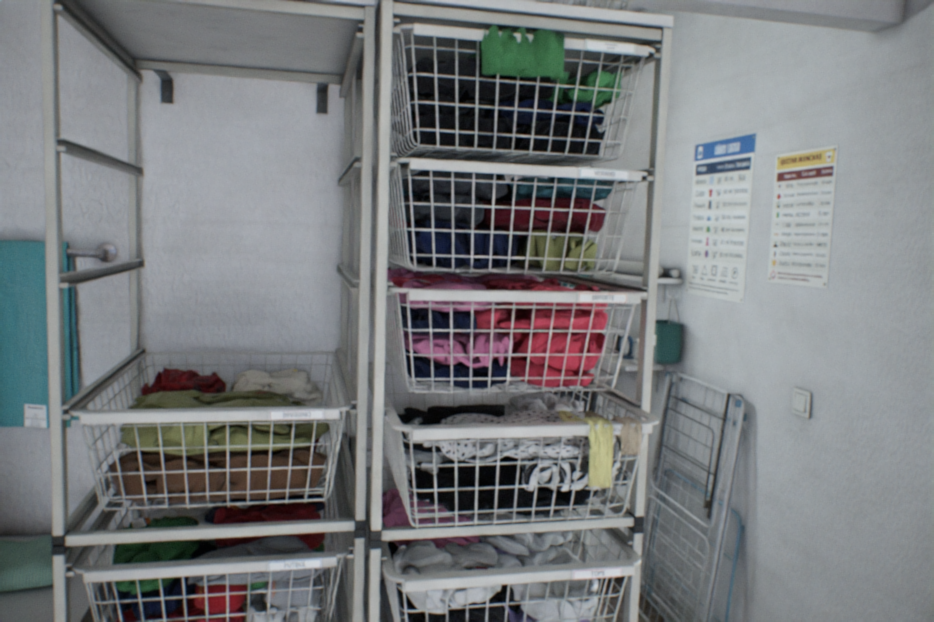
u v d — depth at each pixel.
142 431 1.168
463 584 1.108
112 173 1.604
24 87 1.551
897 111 2.004
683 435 2.969
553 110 1.173
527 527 1.198
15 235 1.576
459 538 1.344
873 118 2.088
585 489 1.225
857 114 2.149
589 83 1.168
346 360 1.662
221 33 1.291
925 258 1.909
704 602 2.840
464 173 1.151
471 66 1.118
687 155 3.096
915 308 1.939
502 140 1.172
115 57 1.304
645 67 3.484
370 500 1.154
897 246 1.999
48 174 1.030
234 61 1.508
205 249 1.662
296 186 1.691
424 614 1.193
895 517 1.996
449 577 1.107
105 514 1.281
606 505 1.162
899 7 1.981
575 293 1.136
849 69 2.182
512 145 1.158
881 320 2.052
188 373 1.490
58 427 1.067
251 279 1.691
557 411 1.290
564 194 1.287
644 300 1.211
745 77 2.695
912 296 1.949
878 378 2.060
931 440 1.885
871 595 2.077
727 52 2.811
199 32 1.289
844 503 2.184
